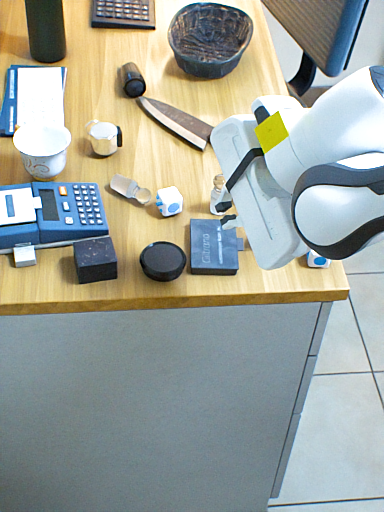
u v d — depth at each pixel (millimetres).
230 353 1278
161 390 1332
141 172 1347
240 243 1222
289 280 1198
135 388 1319
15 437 1384
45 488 1524
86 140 1396
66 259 1198
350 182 778
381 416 1920
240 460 1532
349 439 1870
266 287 1185
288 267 1216
